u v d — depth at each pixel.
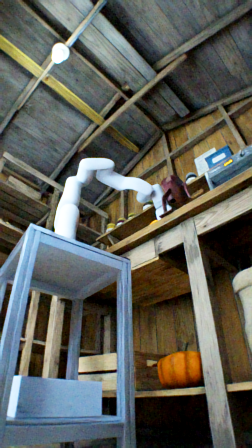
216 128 1.951
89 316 2.096
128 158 2.635
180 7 1.445
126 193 2.504
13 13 1.636
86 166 1.269
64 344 1.982
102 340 1.747
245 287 0.824
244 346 1.132
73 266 0.982
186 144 2.083
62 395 0.627
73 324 1.087
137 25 1.622
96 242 2.344
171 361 0.868
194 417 1.128
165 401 1.276
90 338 1.960
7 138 2.157
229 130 1.866
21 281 0.665
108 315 1.739
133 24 1.622
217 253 1.070
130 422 0.636
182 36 1.617
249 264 1.310
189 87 2.001
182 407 1.195
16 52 1.653
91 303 1.671
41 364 1.757
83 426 0.559
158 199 1.397
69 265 0.975
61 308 1.467
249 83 1.800
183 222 1.019
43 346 1.458
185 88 2.021
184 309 1.481
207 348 0.711
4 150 2.211
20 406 0.552
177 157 2.196
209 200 0.926
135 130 2.472
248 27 1.441
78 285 1.132
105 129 2.226
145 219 1.880
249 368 1.066
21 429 0.481
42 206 1.943
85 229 2.196
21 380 0.586
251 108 1.789
